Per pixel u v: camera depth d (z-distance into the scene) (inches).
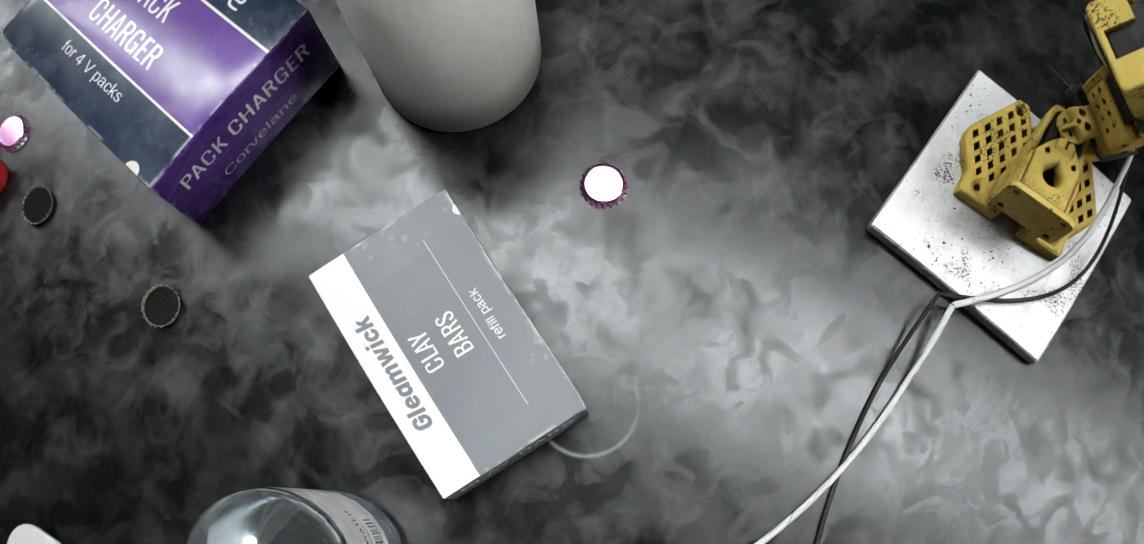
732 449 25.06
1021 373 25.17
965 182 25.05
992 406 25.03
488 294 24.05
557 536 24.76
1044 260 25.20
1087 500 24.38
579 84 27.15
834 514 24.64
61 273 26.57
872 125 26.68
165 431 25.56
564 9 27.63
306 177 26.86
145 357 25.99
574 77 27.19
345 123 27.14
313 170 26.90
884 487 24.72
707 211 26.32
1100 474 24.51
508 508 24.94
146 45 24.06
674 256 26.11
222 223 26.68
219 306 26.21
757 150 26.62
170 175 23.69
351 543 19.73
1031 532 24.29
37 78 27.91
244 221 26.67
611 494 24.94
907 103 26.79
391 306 24.06
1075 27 27.19
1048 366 25.18
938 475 24.72
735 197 26.38
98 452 25.49
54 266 26.62
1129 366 25.08
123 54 24.04
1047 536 24.25
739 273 25.97
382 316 24.02
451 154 26.85
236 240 26.57
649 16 27.51
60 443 25.56
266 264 26.41
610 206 26.35
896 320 25.58
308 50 25.41
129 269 26.52
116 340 26.11
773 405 25.25
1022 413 24.96
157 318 26.10
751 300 25.81
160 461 25.40
